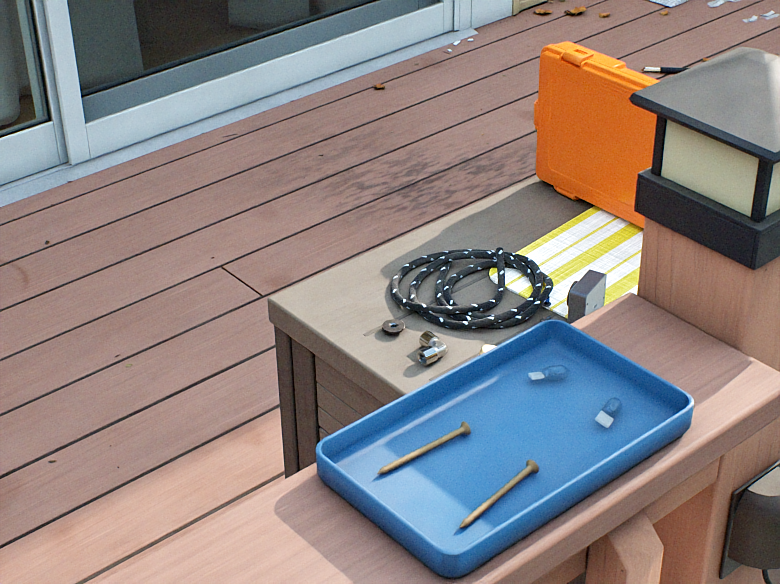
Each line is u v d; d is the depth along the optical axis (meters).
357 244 2.759
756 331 0.898
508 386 0.856
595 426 0.823
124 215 2.869
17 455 2.230
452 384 0.842
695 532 0.994
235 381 2.387
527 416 0.831
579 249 1.672
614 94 1.644
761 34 3.613
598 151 1.702
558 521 0.759
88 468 2.201
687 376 0.867
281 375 1.655
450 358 1.495
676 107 0.848
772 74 0.836
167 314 2.562
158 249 2.754
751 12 3.734
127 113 3.063
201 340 2.490
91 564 2.022
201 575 0.728
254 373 2.406
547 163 1.782
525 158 3.053
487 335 1.530
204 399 2.346
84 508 2.123
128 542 2.059
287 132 3.175
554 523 0.758
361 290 1.608
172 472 2.190
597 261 1.648
